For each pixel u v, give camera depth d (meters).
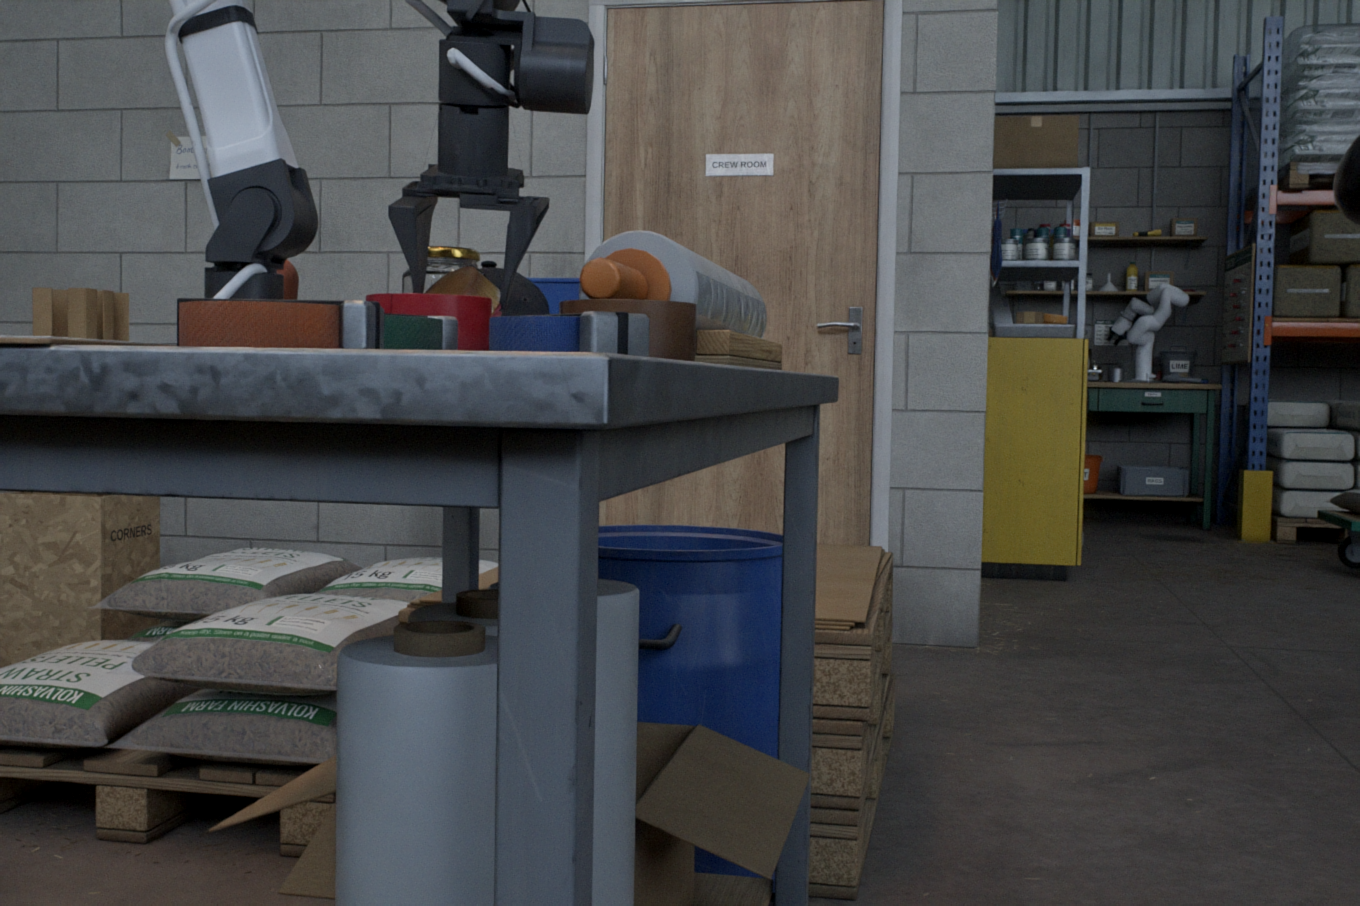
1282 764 3.350
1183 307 9.509
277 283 1.207
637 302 1.102
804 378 1.495
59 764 2.691
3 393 0.718
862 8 4.742
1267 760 3.384
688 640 2.024
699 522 4.926
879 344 4.768
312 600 2.874
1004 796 3.044
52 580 3.714
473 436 0.708
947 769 3.251
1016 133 7.324
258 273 1.189
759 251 4.844
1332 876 2.577
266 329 0.772
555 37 1.174
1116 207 9.570
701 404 0.896
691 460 1.012
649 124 4.897
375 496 0.719
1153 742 3.537
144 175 5.266
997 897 2.439
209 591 3.299
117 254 5.301
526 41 1.168
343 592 3.249
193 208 5.234
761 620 2.076
